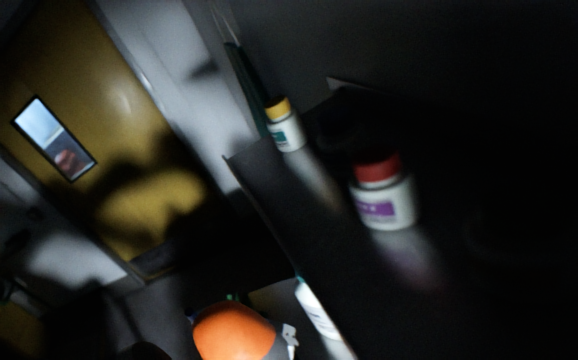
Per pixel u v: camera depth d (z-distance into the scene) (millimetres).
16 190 1952
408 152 328
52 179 1939
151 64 1390
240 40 796
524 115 231
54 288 2622
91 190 1966
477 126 270
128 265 2412
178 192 1911
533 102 220
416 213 267
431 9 251
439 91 293
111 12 1275
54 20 1364
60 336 2856
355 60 387
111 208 2049
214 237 2129
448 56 262
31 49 1452
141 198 1970
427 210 276
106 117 1636
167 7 1245
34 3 1301
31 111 8340
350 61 398
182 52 1346
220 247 2191
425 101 317
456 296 223
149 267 2407
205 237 2138
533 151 236
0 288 2282
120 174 1865
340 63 423
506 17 205
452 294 225
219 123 1539
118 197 1982
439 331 217
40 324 2880
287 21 495
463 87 266
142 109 1589
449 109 290
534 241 170
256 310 787
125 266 2357
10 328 2582
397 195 254
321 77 499
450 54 259
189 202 1953
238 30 763
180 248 2233
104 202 2021
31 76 1534
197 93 1454
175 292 2195
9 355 2668
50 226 2135
